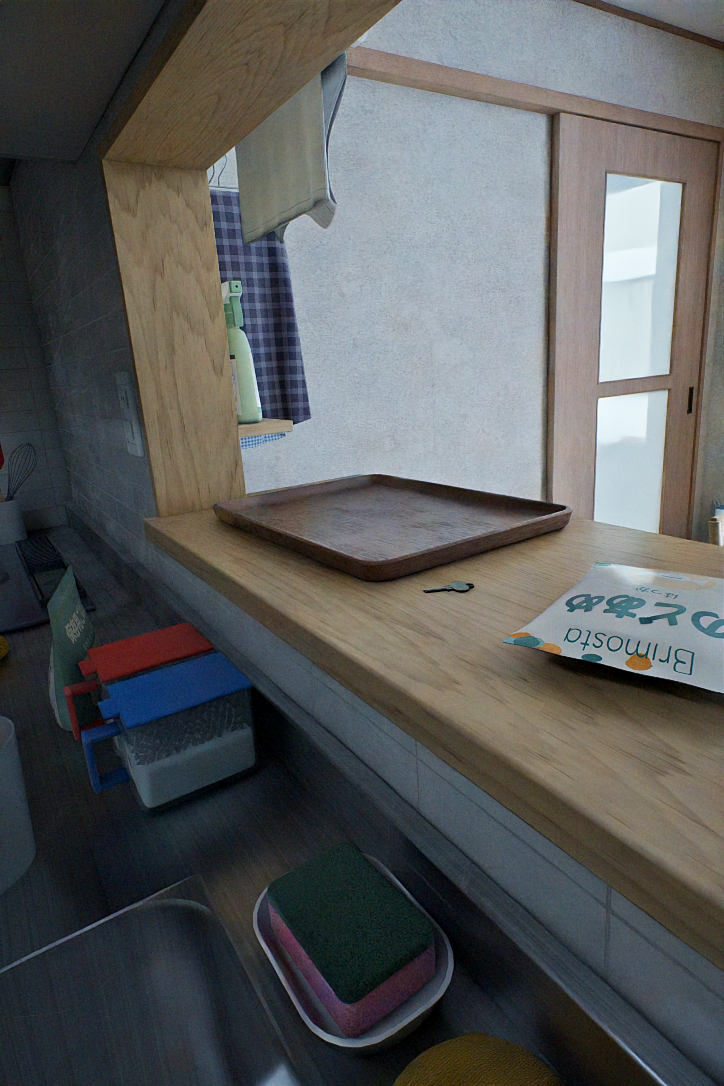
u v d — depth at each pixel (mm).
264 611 544
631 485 2922
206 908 442
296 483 2019
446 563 599
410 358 2162
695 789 276
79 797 567
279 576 595
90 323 1025
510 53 2140
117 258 788
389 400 2149
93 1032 443
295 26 492
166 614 887
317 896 390
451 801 399
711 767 289
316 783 530
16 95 665
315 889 396
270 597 542
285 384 1543
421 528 702
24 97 670
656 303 2761
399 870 432
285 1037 353
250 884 458
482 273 2257
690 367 2966
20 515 1519
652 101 2548
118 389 923
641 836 251
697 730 317
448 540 648
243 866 475
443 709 351
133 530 1073
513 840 353
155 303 820
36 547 1362
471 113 2103
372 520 752
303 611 505
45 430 1605
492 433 2434
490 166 2186
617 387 2712
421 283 2127
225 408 897
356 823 477
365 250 1991
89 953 432
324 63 555
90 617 998
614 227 2528
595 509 2814
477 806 376
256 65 550
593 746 309
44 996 420
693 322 2910
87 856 497
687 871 234
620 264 2590
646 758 298
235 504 855
